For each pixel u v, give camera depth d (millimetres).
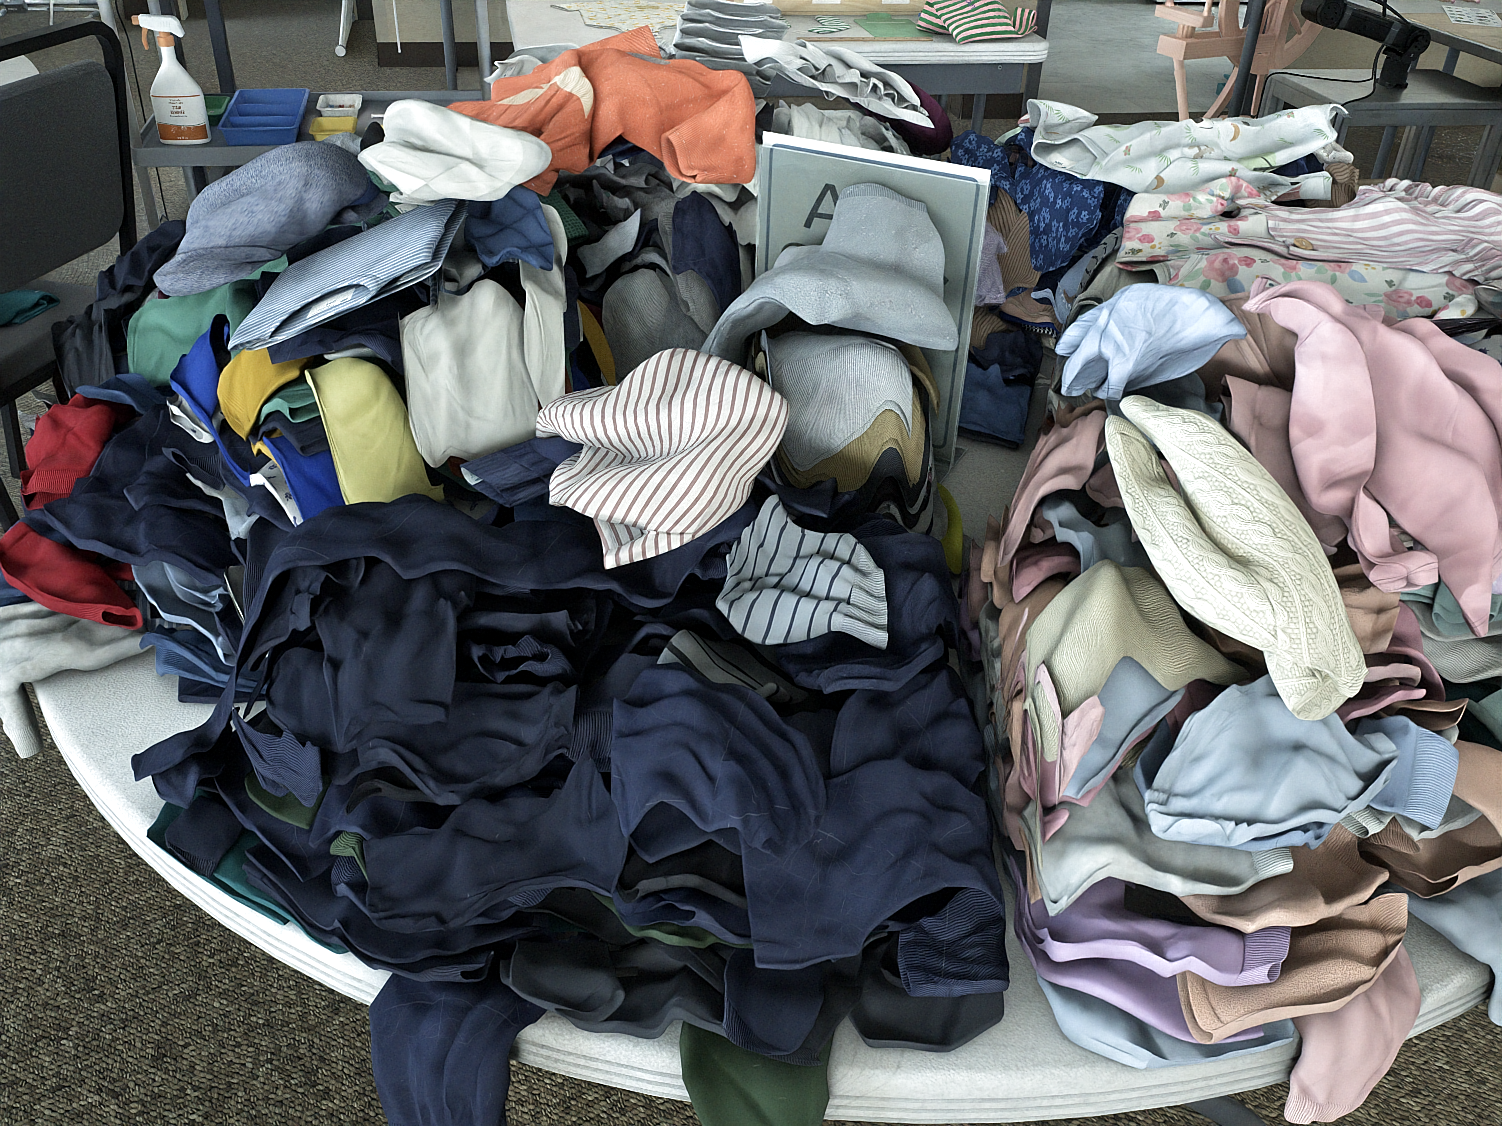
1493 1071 1579
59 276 3526
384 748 710
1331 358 821
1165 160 1430
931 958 703
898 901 700
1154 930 715
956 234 1141
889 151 1637
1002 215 1536
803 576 790
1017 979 752
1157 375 871
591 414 759
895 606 805
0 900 1716
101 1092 1487
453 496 964
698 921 684
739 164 1253
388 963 716
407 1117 735
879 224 1040
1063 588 845
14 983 1607
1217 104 4975
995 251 1403
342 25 5729
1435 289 1139
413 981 714
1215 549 677
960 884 712
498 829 707
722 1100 685
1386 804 765
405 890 700
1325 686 721
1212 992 700
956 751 759
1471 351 897
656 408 738
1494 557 858
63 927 1682
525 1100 1498
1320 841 750
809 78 1406
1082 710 702
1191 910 801
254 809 792
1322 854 774
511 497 825
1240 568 666
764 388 733
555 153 1196
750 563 804
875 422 963
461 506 966
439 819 743
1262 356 917
